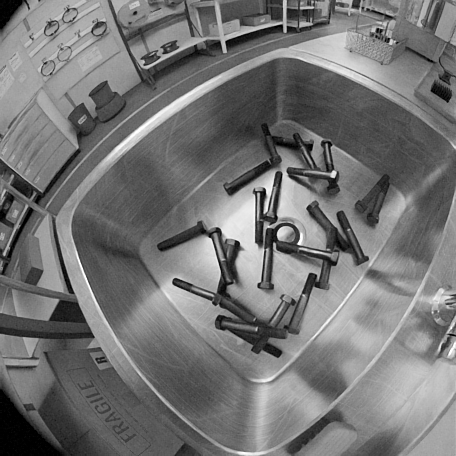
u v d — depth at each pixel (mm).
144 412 262
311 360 279
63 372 160
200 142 426
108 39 1193
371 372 151
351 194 492
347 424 111
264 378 318
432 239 237
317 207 452
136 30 1397
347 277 407
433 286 186
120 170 301
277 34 2525
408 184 452
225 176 521
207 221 468
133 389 133
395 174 467
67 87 1163
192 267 422
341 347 242
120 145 294
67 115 1392
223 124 444
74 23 659
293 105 549
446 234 213
